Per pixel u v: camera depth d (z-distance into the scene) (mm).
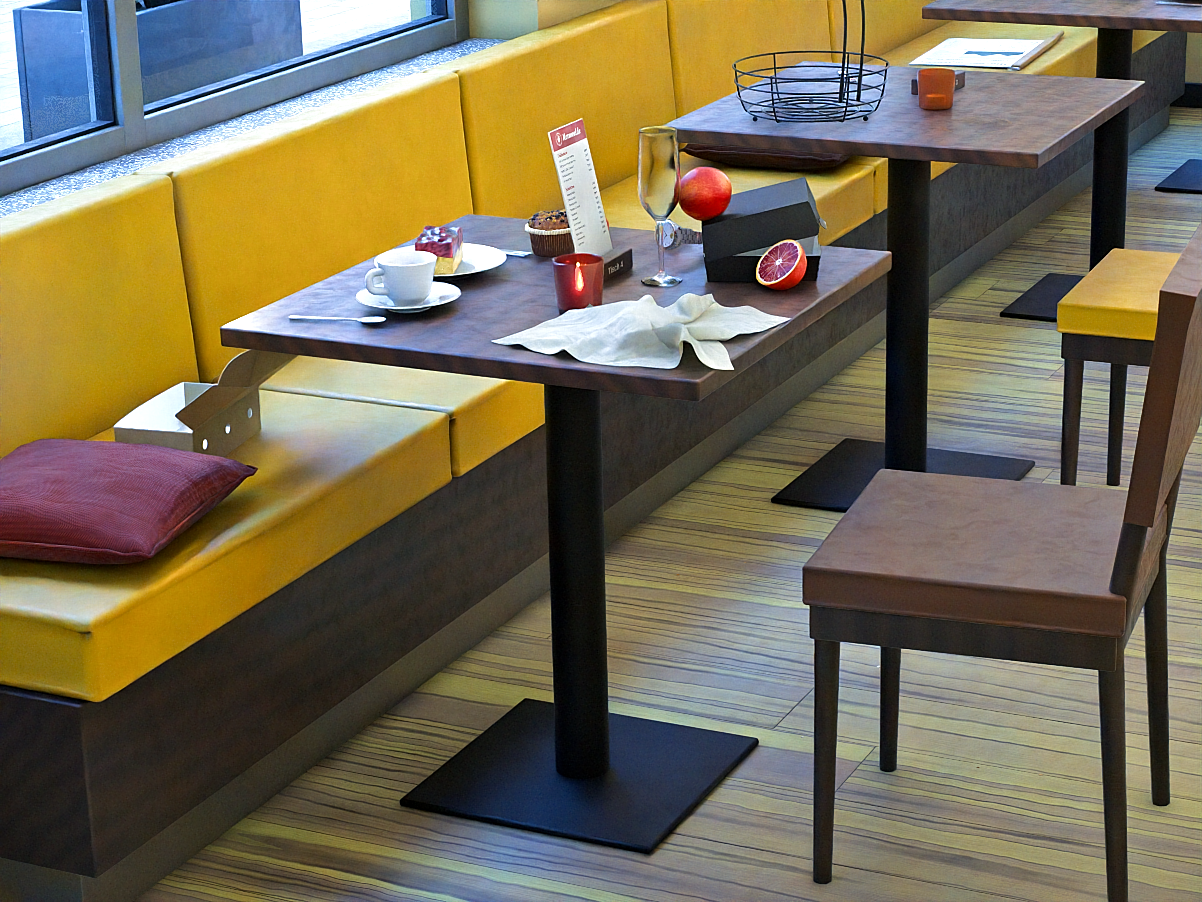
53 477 3569
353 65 5188
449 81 5018
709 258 3719
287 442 4017
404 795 3913
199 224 4311
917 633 3457
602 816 3804
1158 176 7688
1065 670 4295
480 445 4246
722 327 3506
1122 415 5094
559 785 3904
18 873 3548
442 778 3936
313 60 5086
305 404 4199
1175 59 8172
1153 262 4923
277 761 3917
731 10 6185
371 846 3758
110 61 4507
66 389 4016
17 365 3910
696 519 5015
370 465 3932
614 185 5636
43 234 3956
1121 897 3478
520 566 4480
